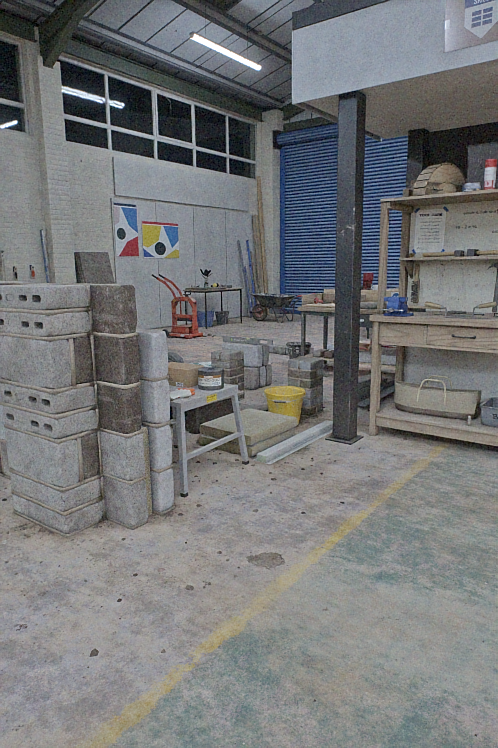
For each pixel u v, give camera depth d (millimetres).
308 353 6529
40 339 2295
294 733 1405
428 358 4008
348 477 3091
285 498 2823
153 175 10203
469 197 3393
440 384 3986
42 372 2326
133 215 9915
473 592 1997
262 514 2645
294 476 3116
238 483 3026
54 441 2364
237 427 3263
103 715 1469
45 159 8271
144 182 10046
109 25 8619
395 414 3753
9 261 8154
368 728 1417
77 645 1743
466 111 3742
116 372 2381
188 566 2194
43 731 1420
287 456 3444
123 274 9889
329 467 3248
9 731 1421
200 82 11000
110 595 2006
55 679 1599
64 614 1900
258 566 2188
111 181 9490
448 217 3758
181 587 2051
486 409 3444
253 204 12833
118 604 1952
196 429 3907
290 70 11318
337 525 2524
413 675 1597
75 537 2442
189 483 3035
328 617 1866
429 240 3859
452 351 3895
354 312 3545
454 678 1584
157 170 10269
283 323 11347
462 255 3660
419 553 2270
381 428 4006
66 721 1450
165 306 10831
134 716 1464
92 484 2521
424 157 4251
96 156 9187
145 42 9253
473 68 2917
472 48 2791
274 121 12535
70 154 8786
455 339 3384
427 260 3893
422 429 3608
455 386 3923
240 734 1404
